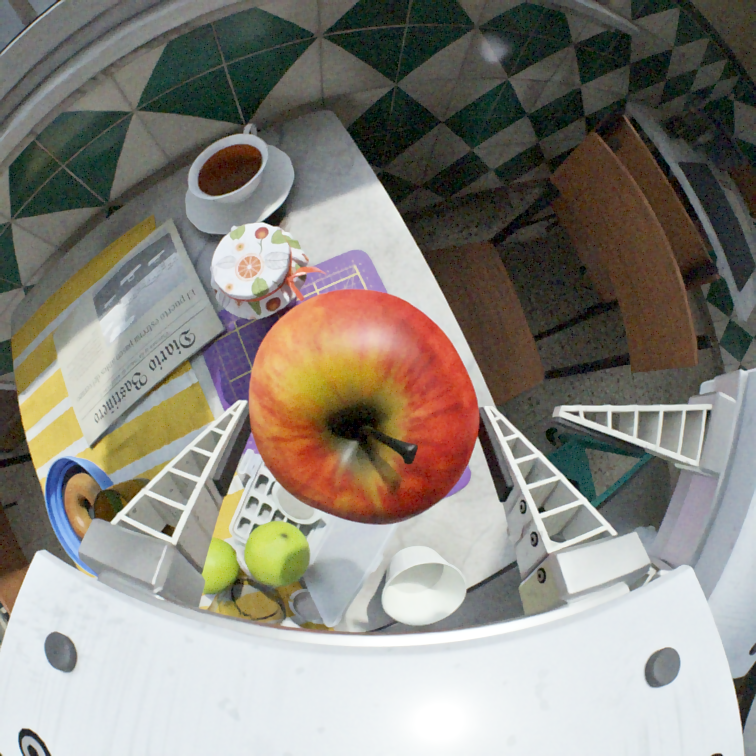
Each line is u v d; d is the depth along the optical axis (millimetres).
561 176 430
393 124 576
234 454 80
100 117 214
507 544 347
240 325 333
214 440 84
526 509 64
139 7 100
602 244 440
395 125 582
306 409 71
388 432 74
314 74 363
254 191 342
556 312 1177
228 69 279
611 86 508
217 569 257
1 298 307
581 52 377
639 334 418
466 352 358
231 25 202
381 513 76
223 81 296
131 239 326
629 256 393
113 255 322
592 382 1173
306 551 264
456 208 1167
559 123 714
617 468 1163
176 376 323
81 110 178
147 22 110
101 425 300
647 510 549
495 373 662
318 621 313
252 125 296
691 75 347
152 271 320
